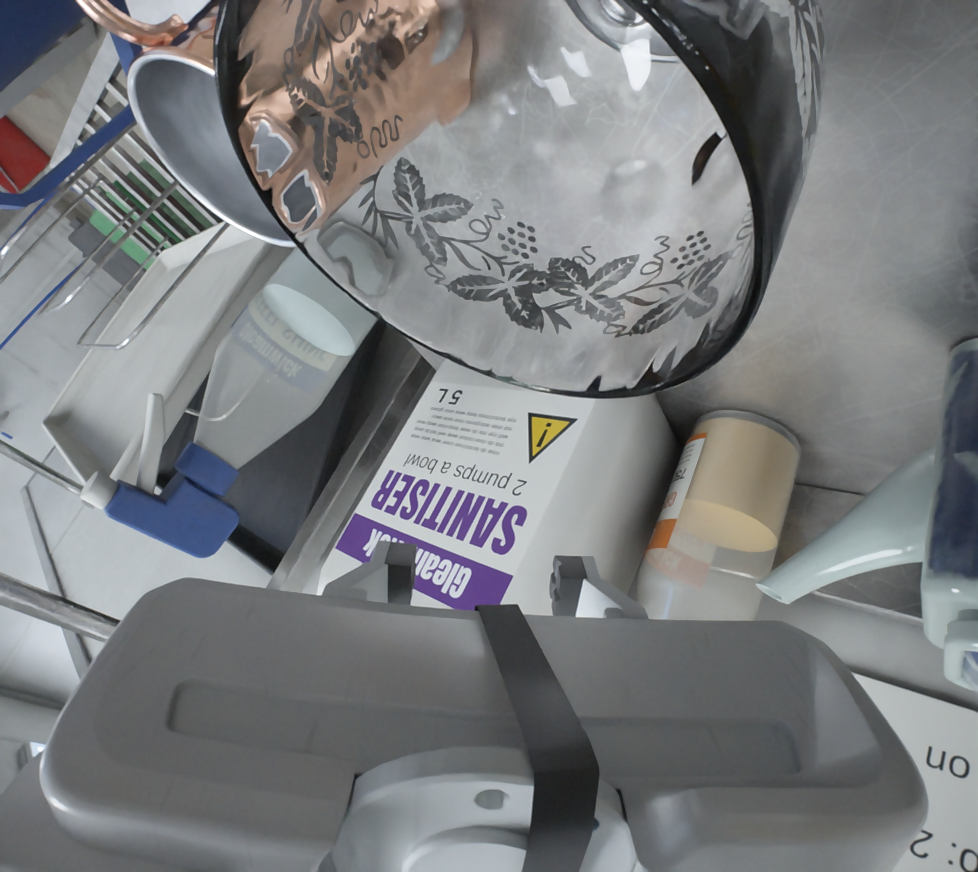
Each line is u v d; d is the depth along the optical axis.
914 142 0.151
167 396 0.478
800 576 0.221
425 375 0.595
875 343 0.229
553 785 0.085
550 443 0.331
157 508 0.286
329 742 0.105
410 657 0.128
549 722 0.097
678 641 0.138
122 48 0.236
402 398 0.575
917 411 0.250
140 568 0.874
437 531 0.339
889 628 0.297
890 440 0.279
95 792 0.084
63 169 0.223
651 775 0.102
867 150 0.161
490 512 0.325
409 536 0.349
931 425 0.253
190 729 0.102
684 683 0.124
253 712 0.109
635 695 0.120
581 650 0.134
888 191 0.169
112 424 0.647
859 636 0.304
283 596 0.145
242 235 0.722
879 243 0.188
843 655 0.303
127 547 0.953
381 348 0.835
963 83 0.130
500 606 0.150
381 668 0.124
